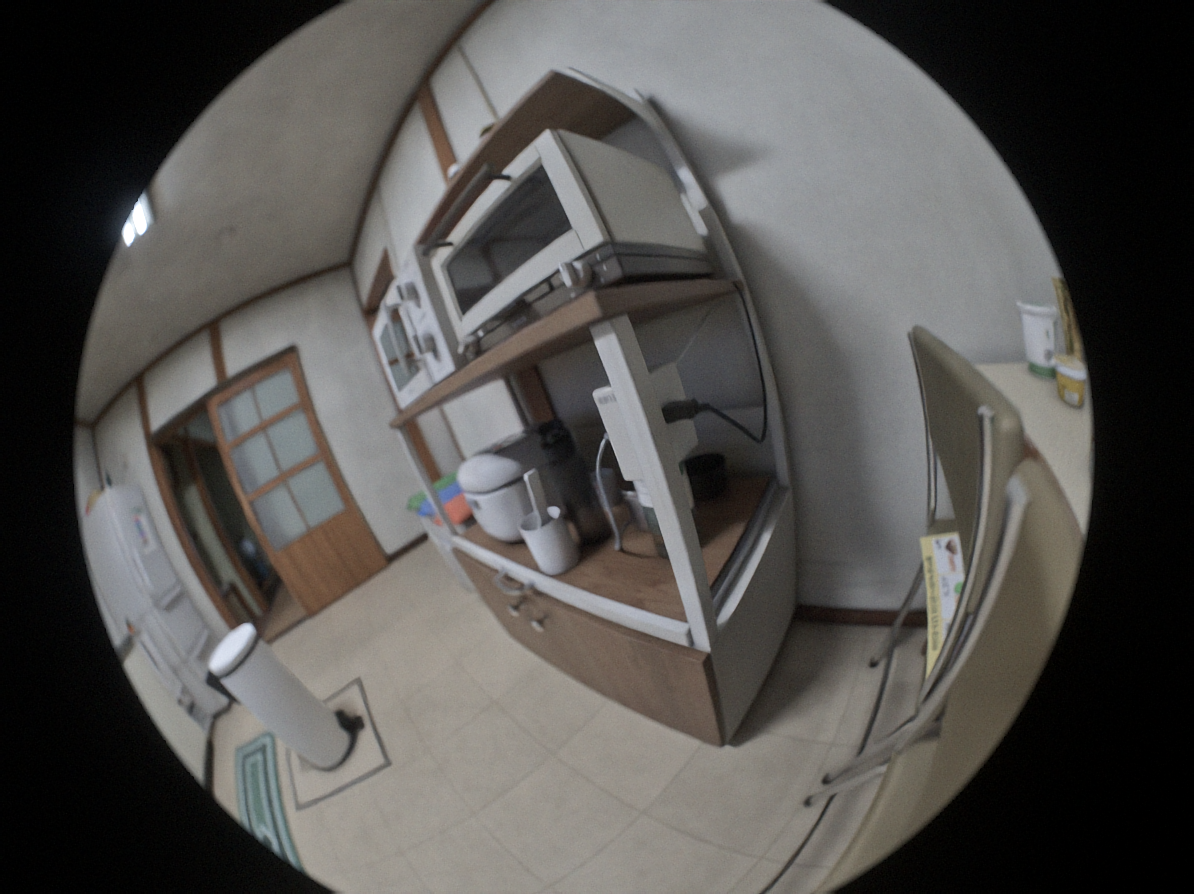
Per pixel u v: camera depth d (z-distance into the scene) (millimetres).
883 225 298
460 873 214
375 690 999
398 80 581
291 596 2286
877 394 457
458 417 1701
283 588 2580
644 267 325
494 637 1239
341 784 455
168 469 1250
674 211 405
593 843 336
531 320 411
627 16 238
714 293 409
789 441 642
